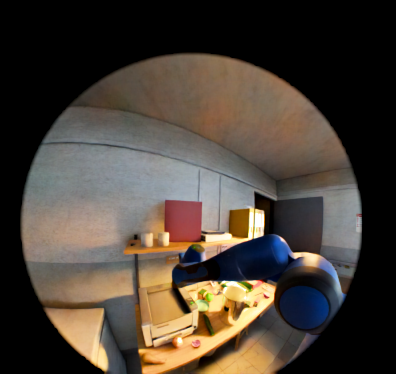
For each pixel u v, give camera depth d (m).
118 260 0.737
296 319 0.088
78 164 0.556
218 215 1.200
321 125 0.498
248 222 1.014
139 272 0.816
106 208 0.685
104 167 0.654
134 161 0.756
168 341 0.481
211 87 0.500
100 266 0.671
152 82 0.449
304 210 1.453
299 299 0.093
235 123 0.821
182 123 0.873
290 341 0.755
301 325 0.082
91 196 0.628
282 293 0.118
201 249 0.482
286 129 0.731
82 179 0.585
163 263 0.914
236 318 0.614
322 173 1.209
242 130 0.896
